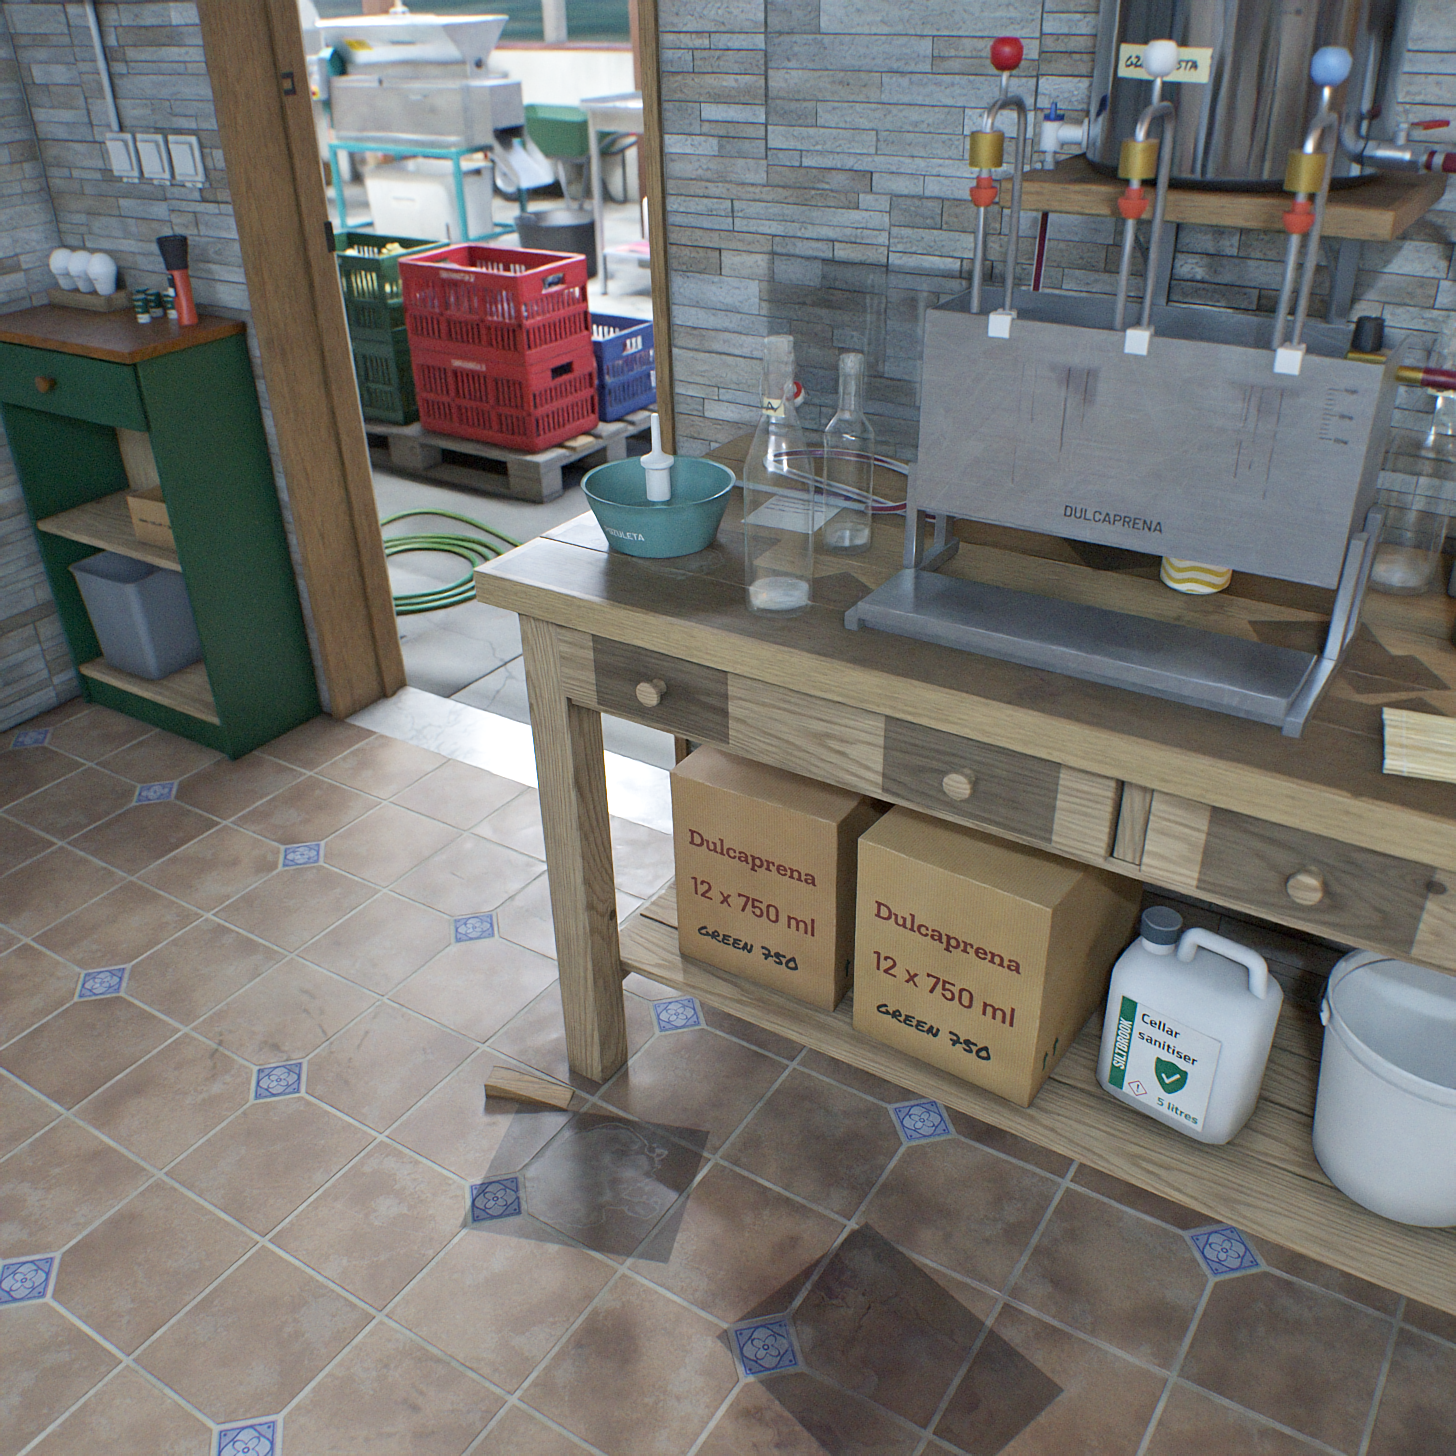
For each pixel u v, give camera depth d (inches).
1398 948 49.42
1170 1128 68.40
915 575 61.27
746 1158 77.30
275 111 99.72
